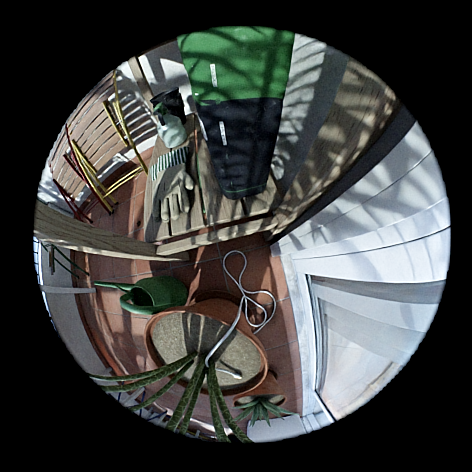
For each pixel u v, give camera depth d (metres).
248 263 0.546
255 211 0.308
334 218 0.134
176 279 0.520
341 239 0.128
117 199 0.651
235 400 0.209
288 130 0.201
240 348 0.229
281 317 0.491
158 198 0.298
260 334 0.475
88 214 0.655
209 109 0.090
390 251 0.098
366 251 0.152
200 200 0.321
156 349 0.220
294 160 0.232
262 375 0.192
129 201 0.637
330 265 0.272
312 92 0.086
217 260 0.551
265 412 0.136
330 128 0.073
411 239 0.056
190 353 0.206
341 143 0.071
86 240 0.099
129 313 0.488
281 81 0.061
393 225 0.087
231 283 0.530
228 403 0.328
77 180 0.289
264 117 0.110
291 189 0.204
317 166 0.119
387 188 0.050
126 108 0.251
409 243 0.061
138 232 0.589
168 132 0.293
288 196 0.224
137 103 0.270
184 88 0.327
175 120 0.276
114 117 0.198
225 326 0.243
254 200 0.314
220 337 0.237
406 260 0.066
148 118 0.416
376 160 0.065
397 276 0.081
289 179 0.285
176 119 0.278
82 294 0.482
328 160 0.098
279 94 0.079
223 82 0.058
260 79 0.058
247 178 0.233
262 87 0.069
